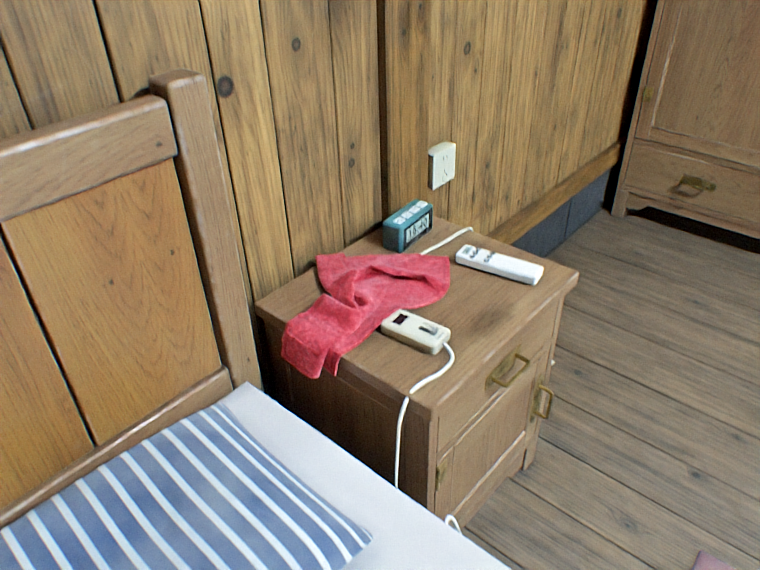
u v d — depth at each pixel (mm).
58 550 736
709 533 1359
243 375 1115
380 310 1089
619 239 2347
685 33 2020
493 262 1190
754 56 1923
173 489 799
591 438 1576
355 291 1103
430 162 1424
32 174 716
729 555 1312
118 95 848
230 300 1021
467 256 1209
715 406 1652
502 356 1096
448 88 1410
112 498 789
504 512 1409
